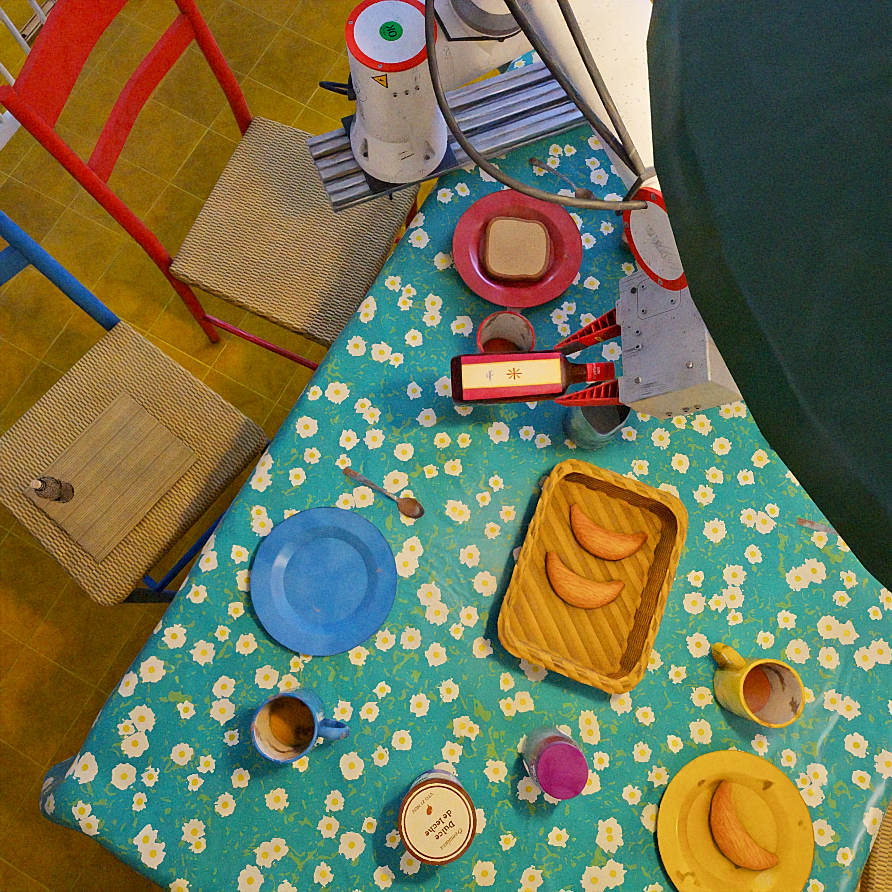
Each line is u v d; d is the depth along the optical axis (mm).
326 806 907
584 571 973
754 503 1004
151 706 929
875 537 159
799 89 158
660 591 906
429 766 919
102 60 2047
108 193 1192
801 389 159
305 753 832
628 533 986
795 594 976
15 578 1709
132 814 899
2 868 1566
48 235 1918
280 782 912
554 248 1084
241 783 912
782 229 159
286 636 938
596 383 956
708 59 174
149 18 2082
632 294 679
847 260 151
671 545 935
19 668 1662
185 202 1946
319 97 2028
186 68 2045
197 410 1336
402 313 1062
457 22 896
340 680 942
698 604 971
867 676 952
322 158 1107
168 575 1482
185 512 1291
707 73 174
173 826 898
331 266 1407
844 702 944
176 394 1342
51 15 1021
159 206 1942
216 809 904
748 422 1031
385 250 1420
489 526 992
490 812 908
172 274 1410
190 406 1337
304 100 2025
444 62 910
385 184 1071
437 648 953
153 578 1714
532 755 879
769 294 162
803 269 157
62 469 1302
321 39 2073
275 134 1474
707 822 903
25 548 1726
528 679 946
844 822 906
